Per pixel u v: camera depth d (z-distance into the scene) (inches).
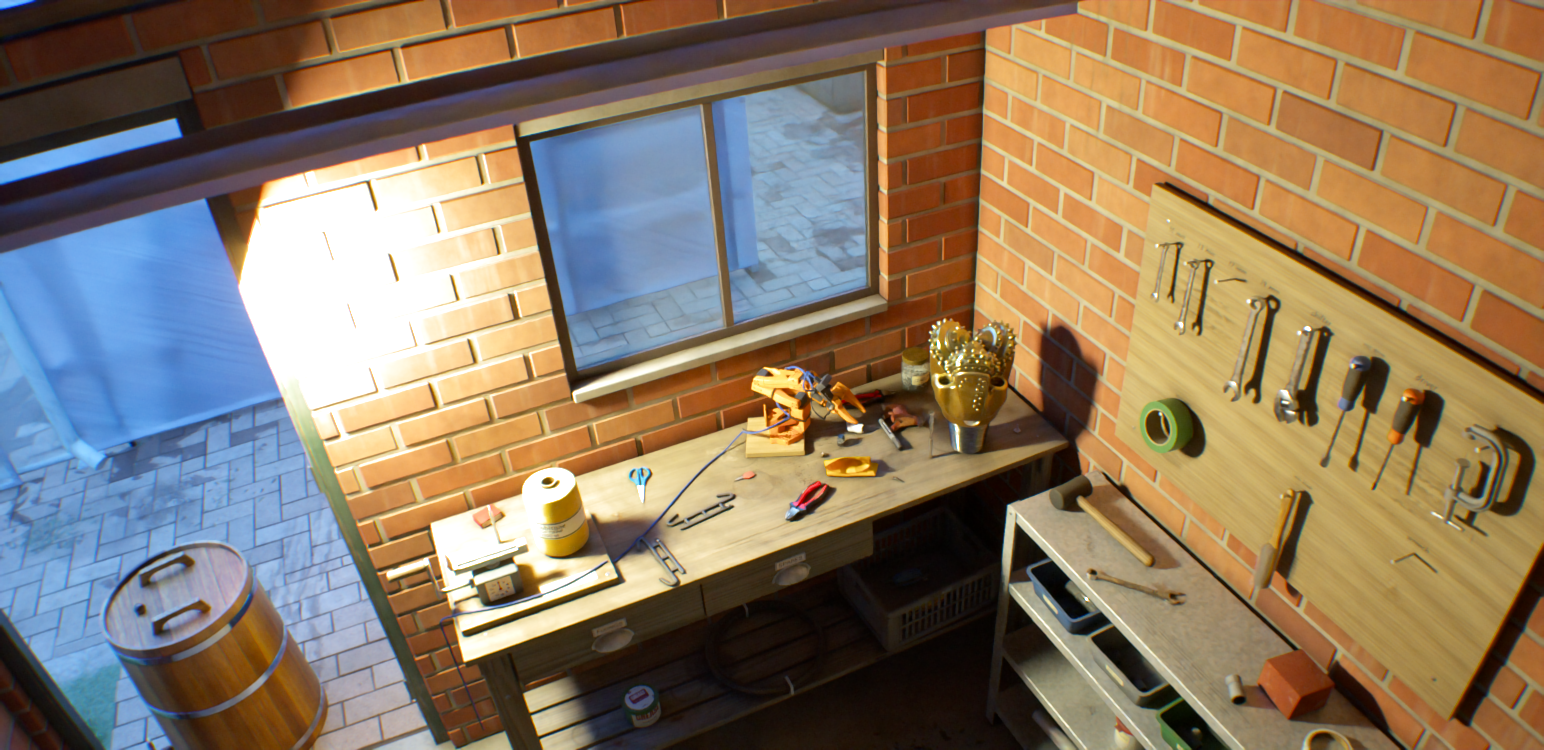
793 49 36.24
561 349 95.98
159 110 71.67
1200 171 76.54
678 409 105.65
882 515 96.98
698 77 36.51
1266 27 66.51
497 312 90.99
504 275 89.51
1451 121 55.73
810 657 114.39
